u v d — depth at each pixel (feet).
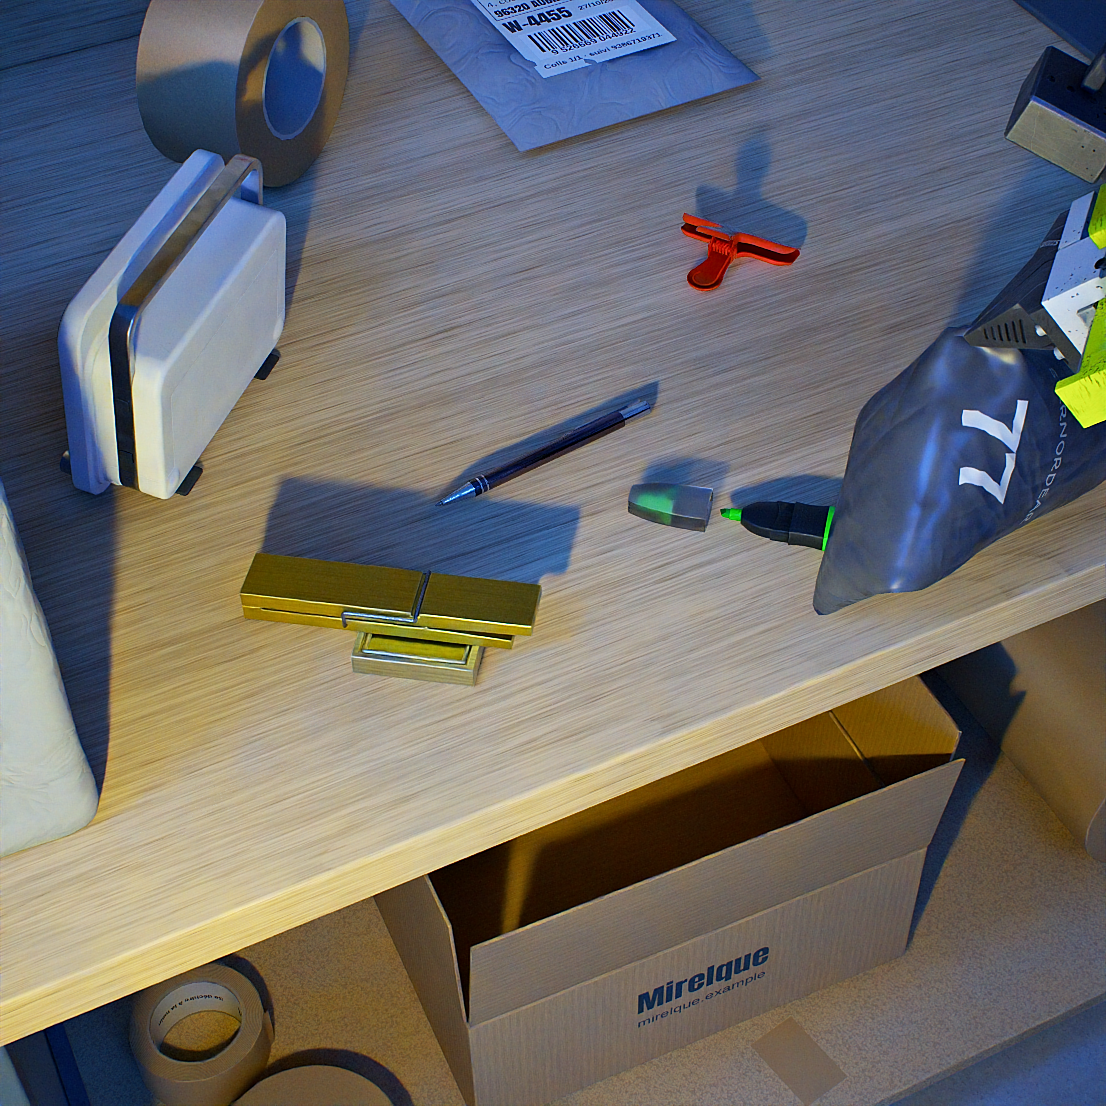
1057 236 2.693
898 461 2.826
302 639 3.053
